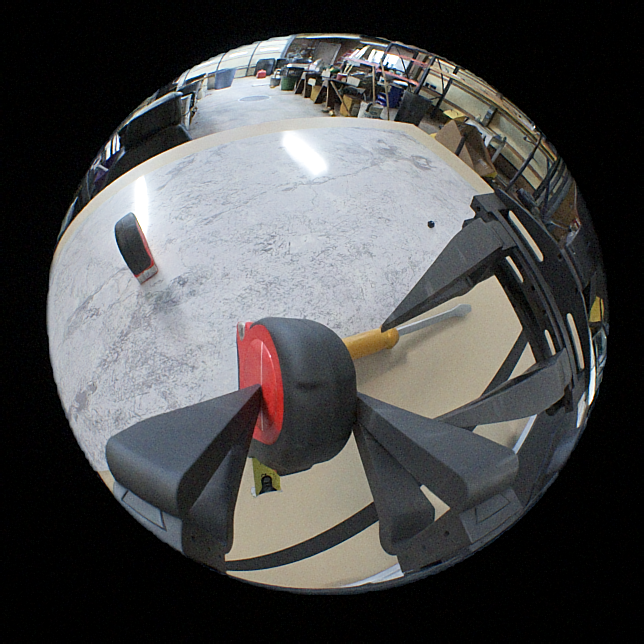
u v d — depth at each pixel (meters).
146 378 0.181
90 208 0.238
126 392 0.168
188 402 0.185
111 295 0.200
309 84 2.574
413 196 0.381
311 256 0.276
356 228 0.311
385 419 0.070
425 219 0.359
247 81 3.478
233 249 0.259
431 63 1.898
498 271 0.128
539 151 2.225
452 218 0.384
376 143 0.457
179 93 0.415
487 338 0.291
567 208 2.362
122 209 0.250
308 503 0.172
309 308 0.249
